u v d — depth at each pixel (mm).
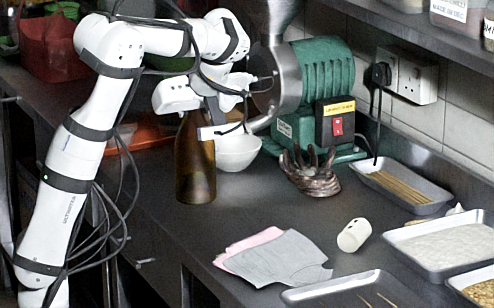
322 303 2104
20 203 3859
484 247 2274
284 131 2787
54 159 2033
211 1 3337
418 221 2412
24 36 3397
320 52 2701
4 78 3397
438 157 2542
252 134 2943
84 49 1978
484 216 2396
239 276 2249
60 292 2173
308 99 2691
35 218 2067
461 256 2243
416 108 2616
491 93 2367
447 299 2161
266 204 2554
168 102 2380
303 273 2241
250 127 2722
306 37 3003
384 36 2679
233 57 2228
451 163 2504
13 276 3973
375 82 2619
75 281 3650
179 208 2537
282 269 2242
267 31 2646
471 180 2449
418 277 2241
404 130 2675
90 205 2892
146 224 2532
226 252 2324
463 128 2473
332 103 2687
